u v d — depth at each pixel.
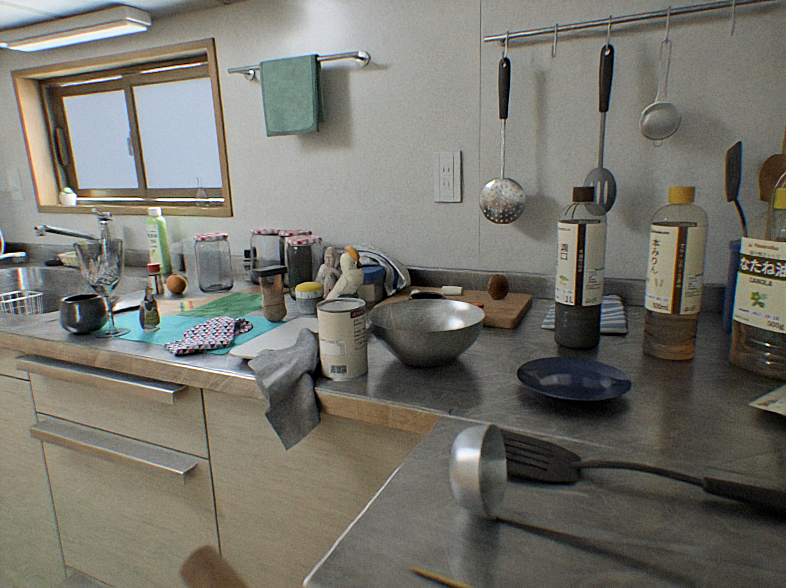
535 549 0.436
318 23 1.341
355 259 1.045
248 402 0.860
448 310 0.935
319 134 1.409
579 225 0.839
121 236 1.845
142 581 1.108
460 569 0.418
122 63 1.686
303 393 0.758
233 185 1.576
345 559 0.432
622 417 0.651
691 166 1.052
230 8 1.447
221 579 0.288
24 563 1.320
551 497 0.502
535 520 0.461
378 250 1.284
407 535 0.457
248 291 1.368
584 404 0.688
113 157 1.936
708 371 0.781
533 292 1.222
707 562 0.419
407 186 1.329
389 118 1.311
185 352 0.917
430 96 1.253
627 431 0.618
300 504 0.857
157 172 1.816
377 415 0.720
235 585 0.287
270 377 0.784
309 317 1.127
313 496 0.841
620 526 0.461
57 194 2.043
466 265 1.304
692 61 1.015
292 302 1.257
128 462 0.983
